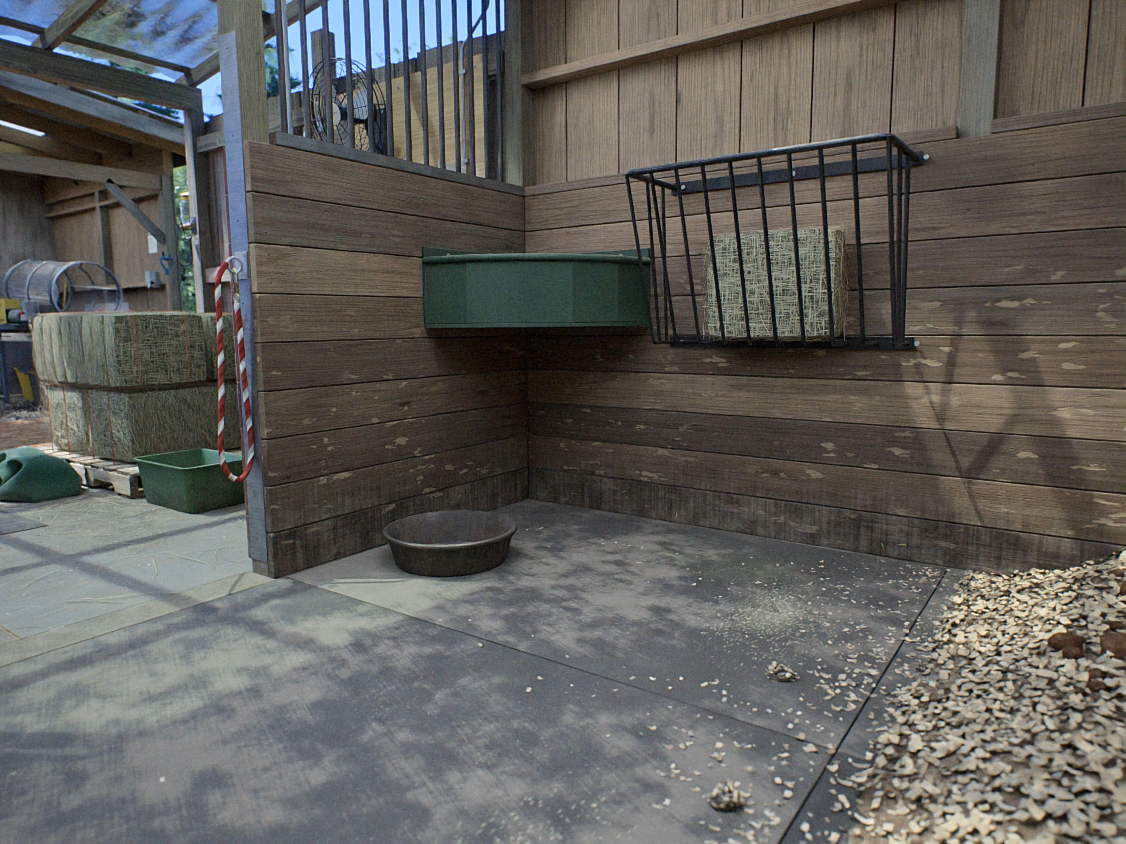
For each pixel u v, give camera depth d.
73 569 2.403
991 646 1.677
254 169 2.145
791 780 1.263
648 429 2.909
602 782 1.263
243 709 1.515
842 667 1.673
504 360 3.103
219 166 4.655
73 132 7.085
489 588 2.193
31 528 2.889
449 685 1.607
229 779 1.282
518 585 2.216
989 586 2.157
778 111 2.606
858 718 1.458
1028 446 2.175
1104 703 1.282
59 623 1.965
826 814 1.176
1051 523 2.162
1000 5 2.133
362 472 2.537
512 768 1.305
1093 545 2.109
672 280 2.780
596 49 2.997
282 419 2.273
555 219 3.058
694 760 1.324
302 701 1.545
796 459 2.580
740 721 1.451
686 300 2.756
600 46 2.985
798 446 2.571
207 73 4.510
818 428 2.524
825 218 2.147
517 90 3.137
